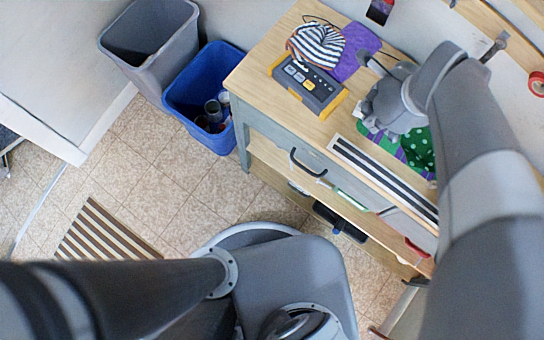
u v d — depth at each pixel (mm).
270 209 1628
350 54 773
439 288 136
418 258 1162
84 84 1357
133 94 1743
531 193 135
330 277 573
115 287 126
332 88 750
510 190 139
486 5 508
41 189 1646
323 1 868
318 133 764
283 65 763
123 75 1580
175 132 1714
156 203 1634
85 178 1661
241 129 1078
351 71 775
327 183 1228
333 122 770
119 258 1567
